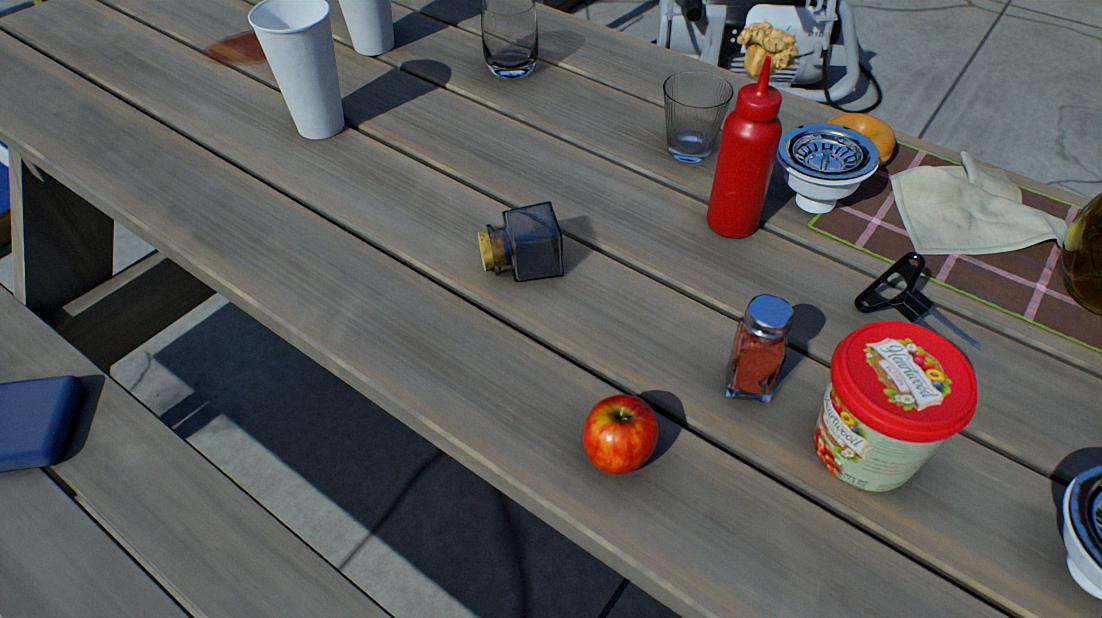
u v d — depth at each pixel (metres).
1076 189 2.125
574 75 1.092
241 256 0.832
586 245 0.863
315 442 1.547
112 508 0.975
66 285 1.257
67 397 1.056
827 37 2.178
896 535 0.614
